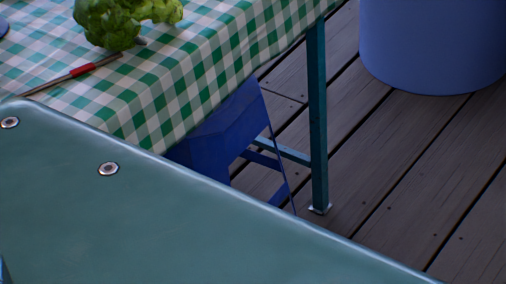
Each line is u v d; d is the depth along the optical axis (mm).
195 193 225
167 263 208
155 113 1397
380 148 2338
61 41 1476
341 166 2294
